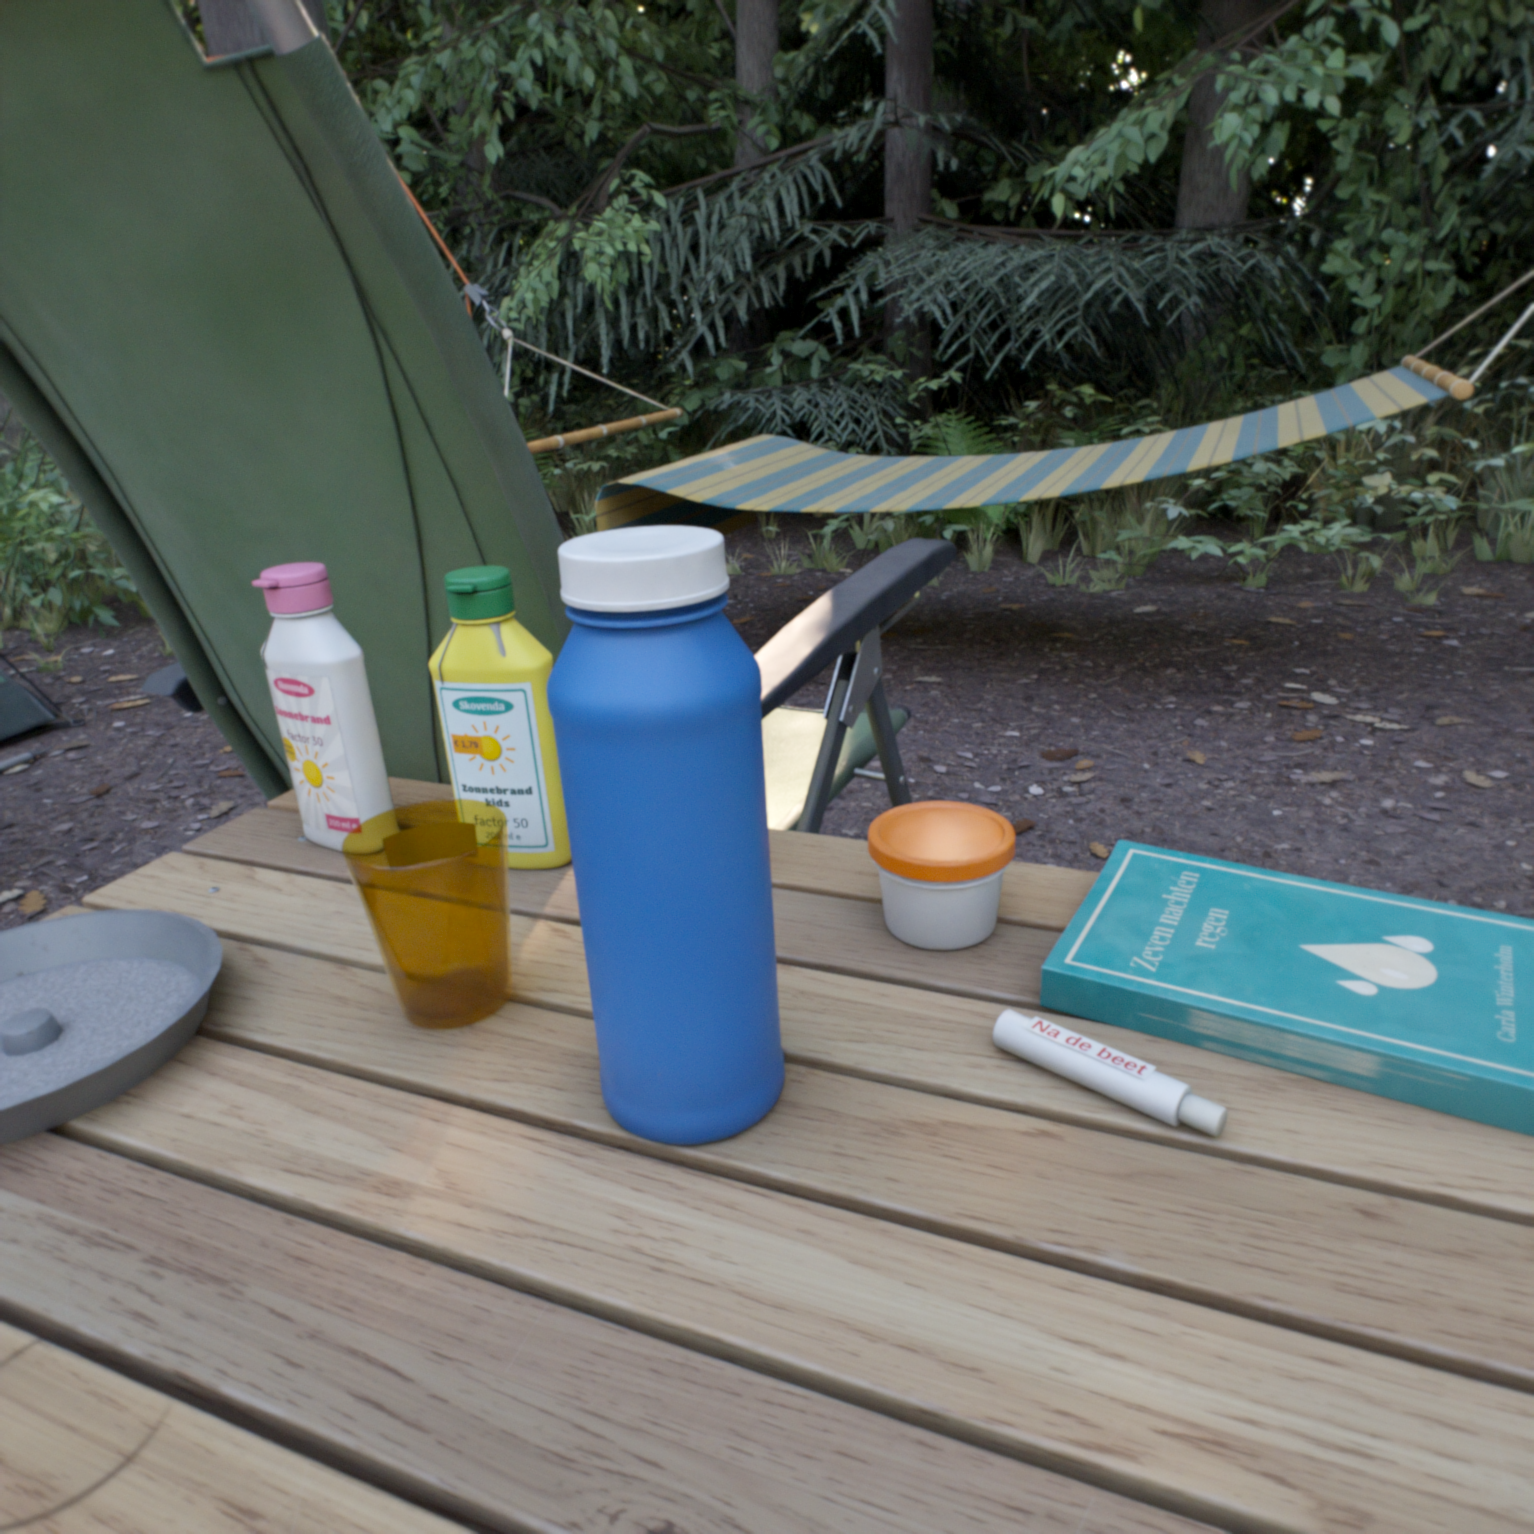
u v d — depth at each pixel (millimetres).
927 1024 461
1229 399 4491
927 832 518
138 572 971
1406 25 3514
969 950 512
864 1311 331
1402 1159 377
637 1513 279
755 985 388
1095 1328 322
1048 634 3164
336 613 818
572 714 342
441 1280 351
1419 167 3784
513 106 8288
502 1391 313
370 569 772
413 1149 407
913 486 2625
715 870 360
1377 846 1874
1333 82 3025
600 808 351
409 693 837
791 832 638
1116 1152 387
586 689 339
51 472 3809
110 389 791
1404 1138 386
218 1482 292
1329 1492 274
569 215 4842
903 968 501
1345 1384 301
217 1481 293
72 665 3398
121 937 543
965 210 5031
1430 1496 272
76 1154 415
